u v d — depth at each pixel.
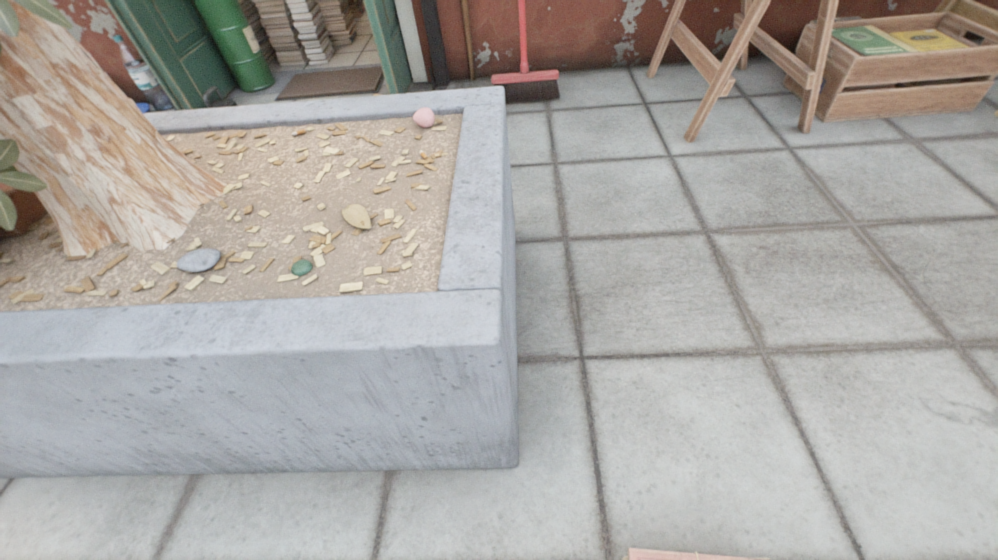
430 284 0.597
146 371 0.556
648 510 0.753
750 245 1.169
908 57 1.392
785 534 0.713
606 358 0.966
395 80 1.815
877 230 1.169
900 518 0.715
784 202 1.278
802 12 1.849
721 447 0.816
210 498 0.826
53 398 0.615
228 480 0.847
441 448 0.743
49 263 0.685
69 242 0.674
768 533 0.716
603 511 0.758
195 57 1.942
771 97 1.713
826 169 1.369
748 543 0.709
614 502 0.766
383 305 0.551
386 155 0.841
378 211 0.719
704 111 1.451
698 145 1.521
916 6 1.829
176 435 0.710
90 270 0.663
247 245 0.684
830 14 1.241
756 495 0.756
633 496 0.770
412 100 0.957
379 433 0.698
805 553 0.693
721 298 1.055
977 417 0.816
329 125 0.949
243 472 0.843
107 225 0.673
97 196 0.632
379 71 2.185
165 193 0.694
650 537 0.725
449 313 0.534
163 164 0.694
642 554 0.577
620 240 1.223
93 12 1.870
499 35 1.926
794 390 0.881
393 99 0.969
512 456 0.769
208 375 0.563
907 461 0.773
